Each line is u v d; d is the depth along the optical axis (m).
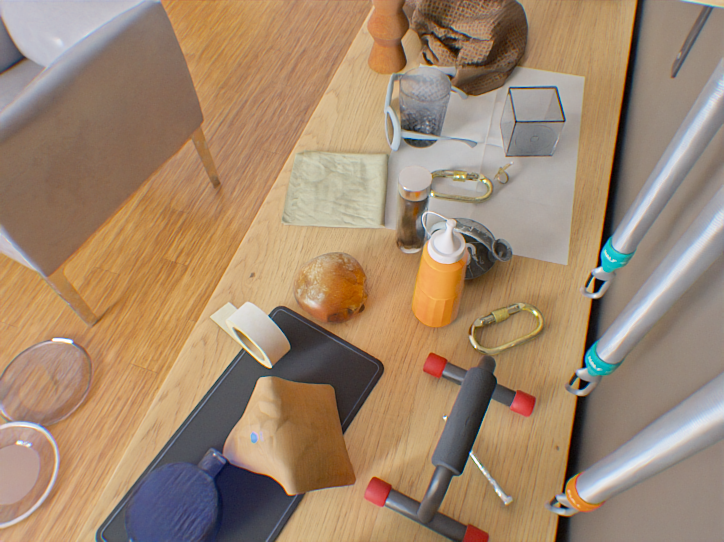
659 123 0.746
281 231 0.845
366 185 0.882
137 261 1.884
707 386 0.264
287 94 2.304
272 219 0.857
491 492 0.643
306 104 2.270
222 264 1.870
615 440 0.564
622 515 0.490
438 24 1.043
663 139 0.704
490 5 1.026
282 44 2.476
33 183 1.329
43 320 1.773
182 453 0.671
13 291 1.832
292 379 0.717
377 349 0.740
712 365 0.403
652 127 0.778
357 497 0.643
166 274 1.854
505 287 0.785
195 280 1.840
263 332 0.668
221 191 2.038
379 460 0.665
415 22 1.058
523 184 0.883
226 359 0.737
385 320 0.762
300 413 0.630
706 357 0.416
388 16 0.942
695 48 0.675
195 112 1.740
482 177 0.875
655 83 0.835
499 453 0.666
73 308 1.648
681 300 0.495
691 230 0.341
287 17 2.580
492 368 0.597
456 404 0.572
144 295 1.814
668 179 0.451
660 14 0.941
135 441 0.683
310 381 0.715
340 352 0.735
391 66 1.016
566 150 0.919
